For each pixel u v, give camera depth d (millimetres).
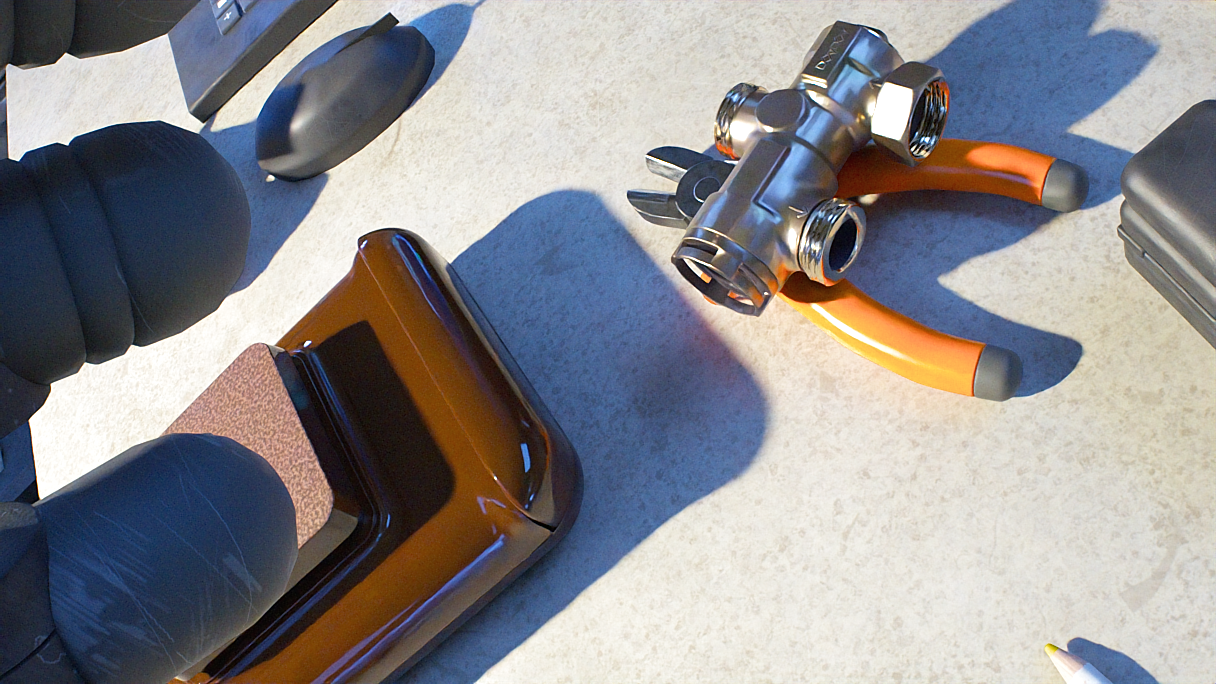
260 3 579
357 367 379
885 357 319
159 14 66
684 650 323
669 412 362
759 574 323
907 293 339
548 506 329
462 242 443
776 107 330
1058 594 278
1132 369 293
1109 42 340
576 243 413
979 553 293
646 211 382
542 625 350
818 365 343
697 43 428
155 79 641
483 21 500
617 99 436
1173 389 285
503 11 497
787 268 320
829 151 326
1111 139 325
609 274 399
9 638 66
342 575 339
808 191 318
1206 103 259
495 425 332
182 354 505
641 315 385
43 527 72
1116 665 262
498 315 417
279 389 361
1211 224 245
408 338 373
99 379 533
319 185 507
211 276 79
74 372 77
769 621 315
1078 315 308
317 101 485
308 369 385
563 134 442
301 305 476
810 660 304
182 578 75
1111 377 295
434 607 335
